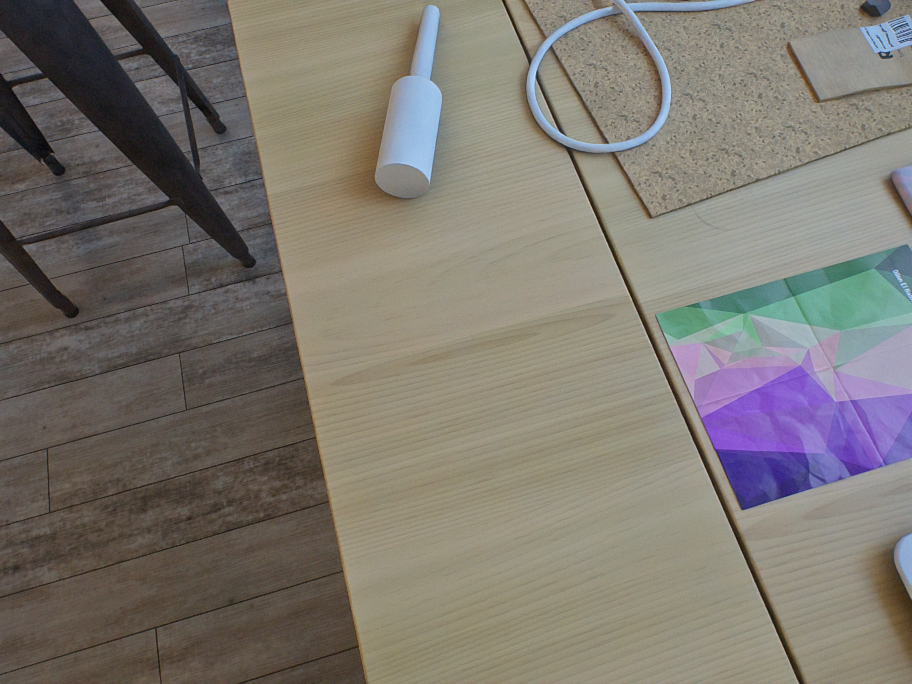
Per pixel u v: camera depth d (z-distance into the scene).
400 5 0.674
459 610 0.450
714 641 0.439
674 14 0.655
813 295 0.535
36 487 1.227
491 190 0.583
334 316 0.539
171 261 1.410
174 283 1.389
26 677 1.103
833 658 0.433
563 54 0.638
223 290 1.380
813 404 0.499
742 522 0.468
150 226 1.446
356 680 1.090
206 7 1.703
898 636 0.437
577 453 0.490
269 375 1.304
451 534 0.470
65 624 1.134
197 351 1.327
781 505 0.472
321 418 0.506
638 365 0.516
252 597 1.144
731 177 0.578
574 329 0.529
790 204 0.570
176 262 1.409
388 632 0.446
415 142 0.545
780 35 0.641
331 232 0.570
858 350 0.516
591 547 0.464
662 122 0.595
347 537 0.471
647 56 0.635
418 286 0.548
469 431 0.499
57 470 1.239
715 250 0.554
